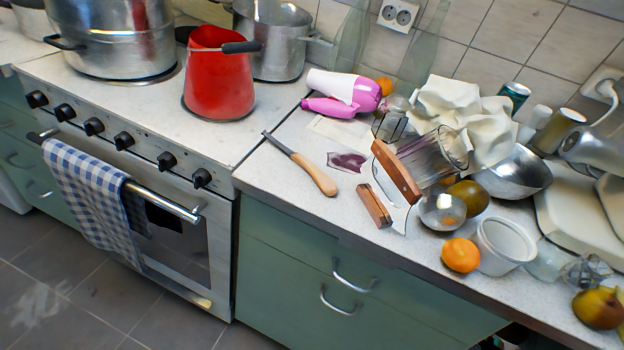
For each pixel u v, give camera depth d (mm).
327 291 770
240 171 598
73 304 1166
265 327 1081
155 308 1212
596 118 819
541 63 795
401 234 565
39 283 1194
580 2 700
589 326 500
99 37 639
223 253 826
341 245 596
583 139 576
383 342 811
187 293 1089
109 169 694
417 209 620
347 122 800
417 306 659
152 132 631
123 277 1272
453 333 665
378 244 538
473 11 787
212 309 1157
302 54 854
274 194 573
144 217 820
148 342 1126
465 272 504
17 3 784
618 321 474
